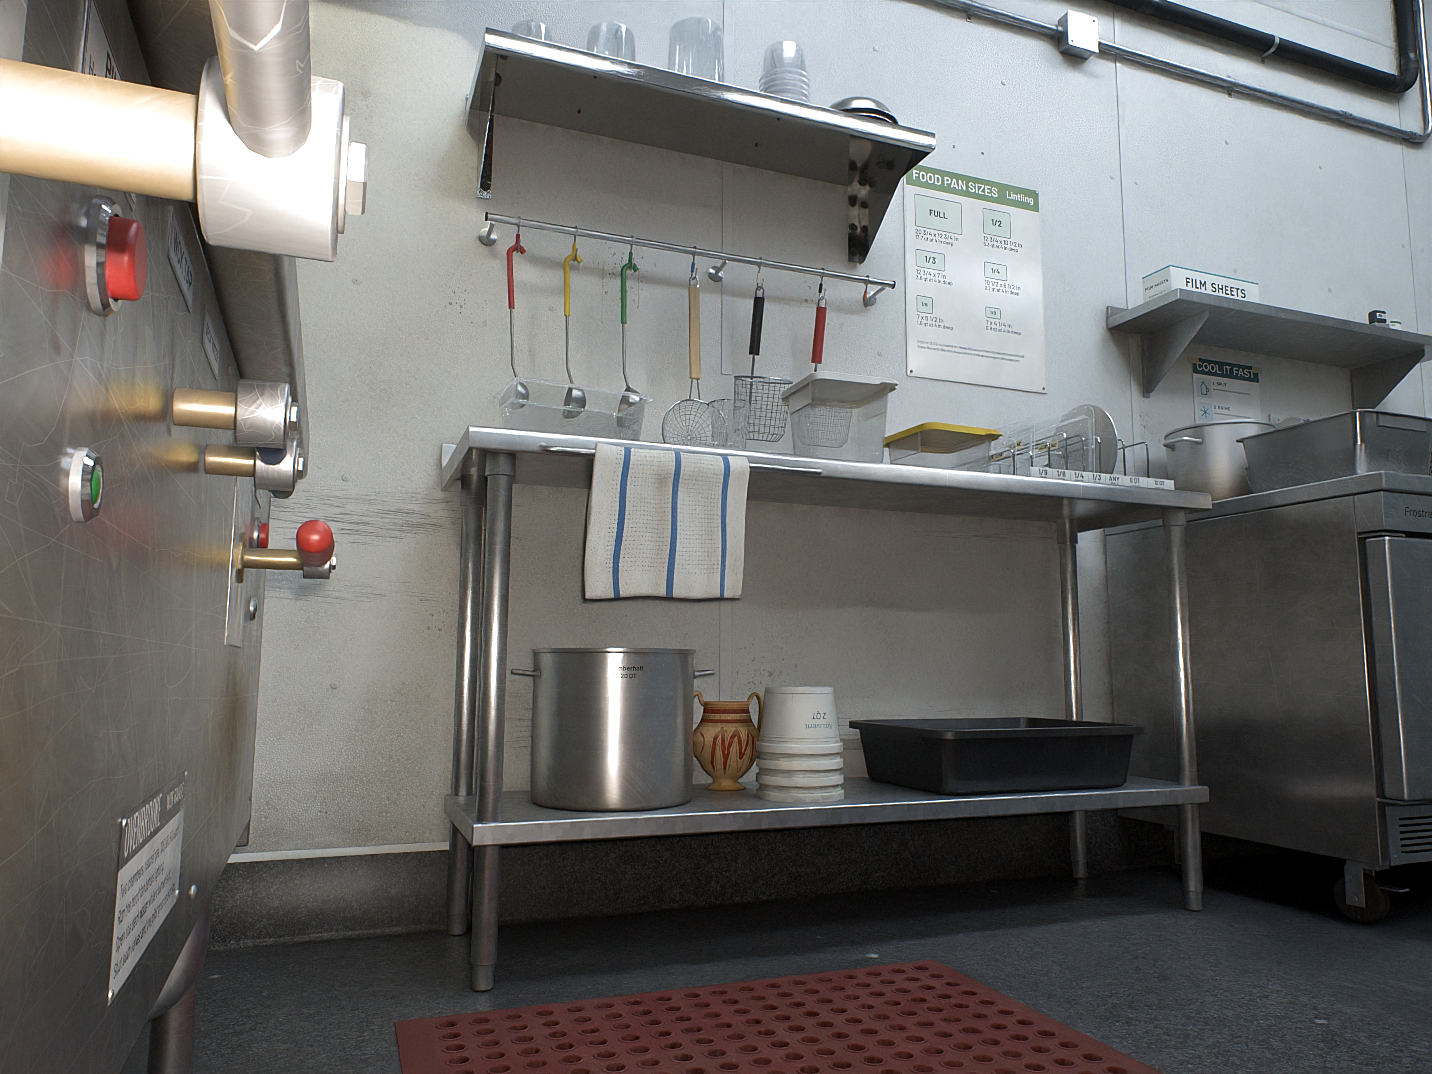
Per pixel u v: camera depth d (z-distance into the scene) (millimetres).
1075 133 2776
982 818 2404
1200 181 2938
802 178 2429
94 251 303
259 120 154
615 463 1636
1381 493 1943
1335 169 3170
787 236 2395
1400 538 1946
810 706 1876
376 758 1922
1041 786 2007
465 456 1676
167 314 447
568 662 1741
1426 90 3358
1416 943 1863
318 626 1910
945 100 2620
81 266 300
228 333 691
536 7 2222
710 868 2136
